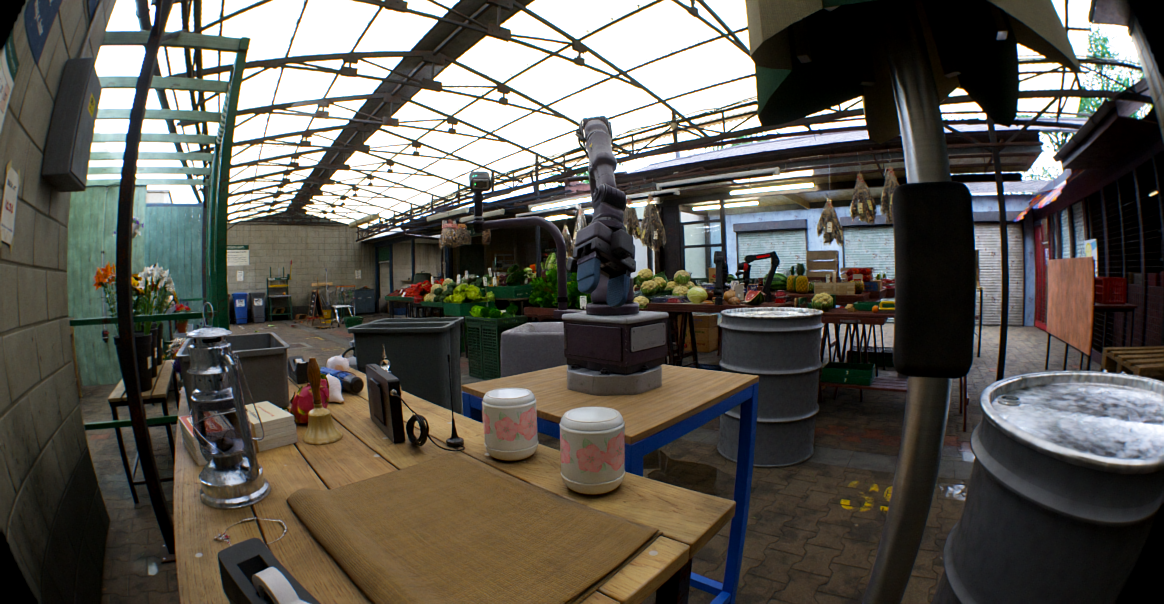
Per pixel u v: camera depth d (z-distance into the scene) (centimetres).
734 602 114.4
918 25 24.8
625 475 64.3
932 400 25.9
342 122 572.1
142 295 178.7
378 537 43.9
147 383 159.0
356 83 444.7
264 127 475.2
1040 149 265.6
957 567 50.3
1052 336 461.5
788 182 544.2
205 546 34.6
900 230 26.4
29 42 32.0
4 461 31.0
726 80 407.5
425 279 1127.2
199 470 53.0
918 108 25.4
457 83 484.5
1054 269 289.1
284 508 47.8
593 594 36.6
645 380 102.5
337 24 298.1
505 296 654.6
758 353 233.5
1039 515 33.4
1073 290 234.4
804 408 229.9
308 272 1301.6
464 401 111.7
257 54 290.0
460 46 407.2
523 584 37.4
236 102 177.5
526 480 63.4
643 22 344.4
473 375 498.0
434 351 206.3
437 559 40.9
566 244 563.7
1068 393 53.2
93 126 101.1
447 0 317.7
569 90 479.4
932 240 24.7
